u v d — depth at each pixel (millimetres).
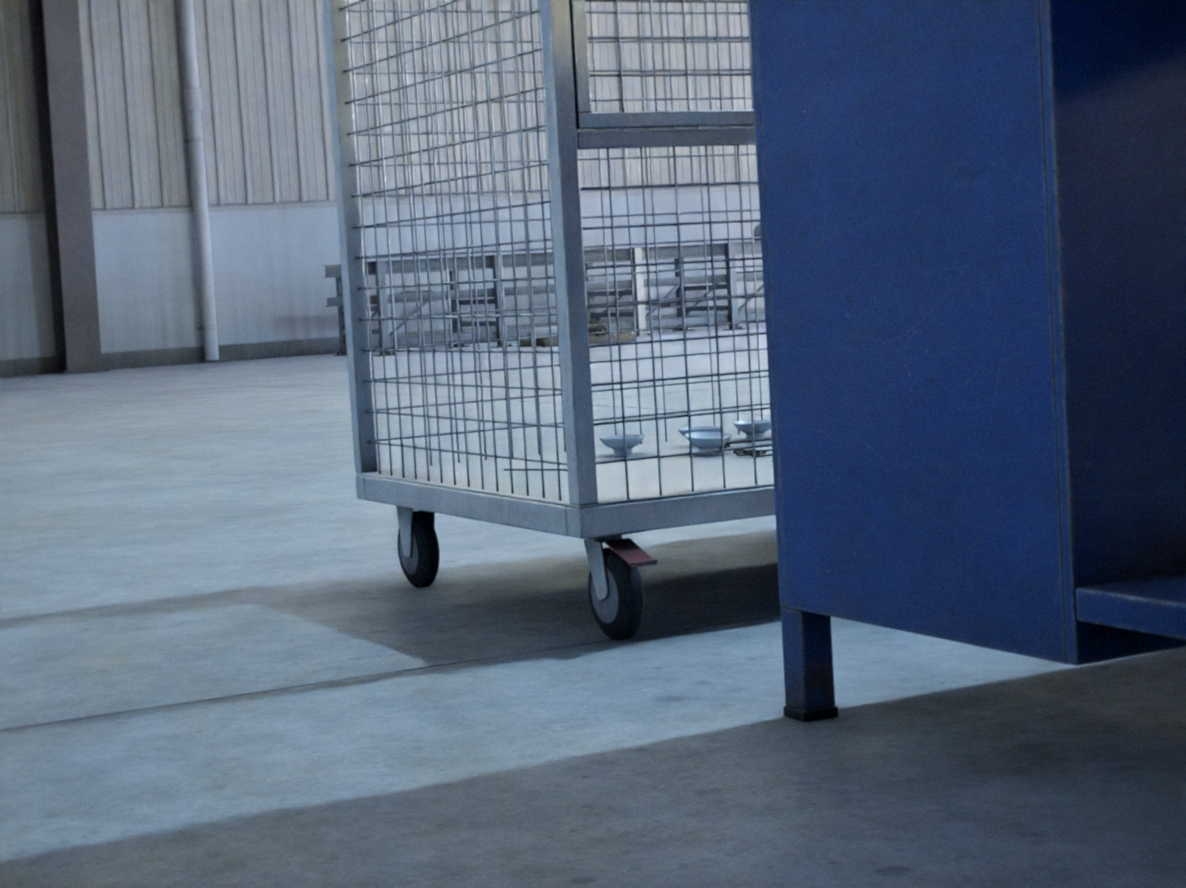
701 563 3522
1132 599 1780
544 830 1871
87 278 15737
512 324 17761
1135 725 2145
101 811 2037
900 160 2014
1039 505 1877
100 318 16153
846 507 2146
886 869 1689
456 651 2813
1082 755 2031
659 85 18335
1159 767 1967
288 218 16814
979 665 2506
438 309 17444
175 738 2358
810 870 1699
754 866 1719
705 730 2239
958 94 1928
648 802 1948
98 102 16079
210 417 8772
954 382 1970
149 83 16269
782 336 2224
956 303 1957
